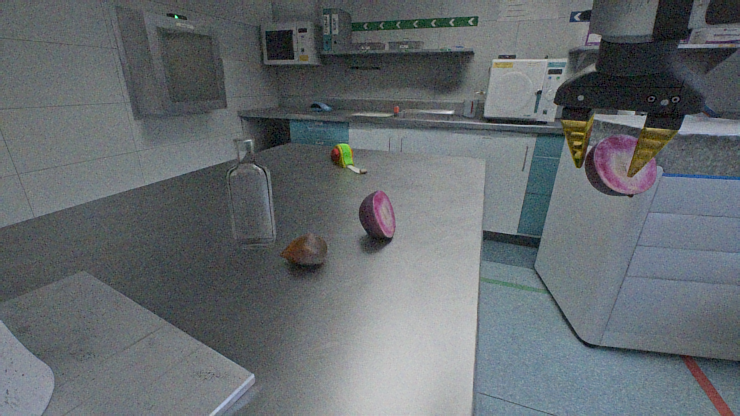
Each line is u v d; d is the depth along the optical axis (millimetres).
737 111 2178
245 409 251
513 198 2283
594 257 1431
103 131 1846
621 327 1414
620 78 325
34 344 296
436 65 2740
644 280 1320
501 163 2231
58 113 1636
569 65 2420
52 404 241
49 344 296
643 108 326
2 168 1467
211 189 764
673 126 322
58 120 1640
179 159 2347
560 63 1994
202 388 256
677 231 1229
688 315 1345
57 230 545
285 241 518
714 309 1317
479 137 2224
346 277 424
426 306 370
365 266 450
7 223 1509
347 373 283
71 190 1737
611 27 293
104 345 296
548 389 1279
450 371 286
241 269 439
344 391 267
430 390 268
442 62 2717
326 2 2877
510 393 1261
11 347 230
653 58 296
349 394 264
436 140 2333
